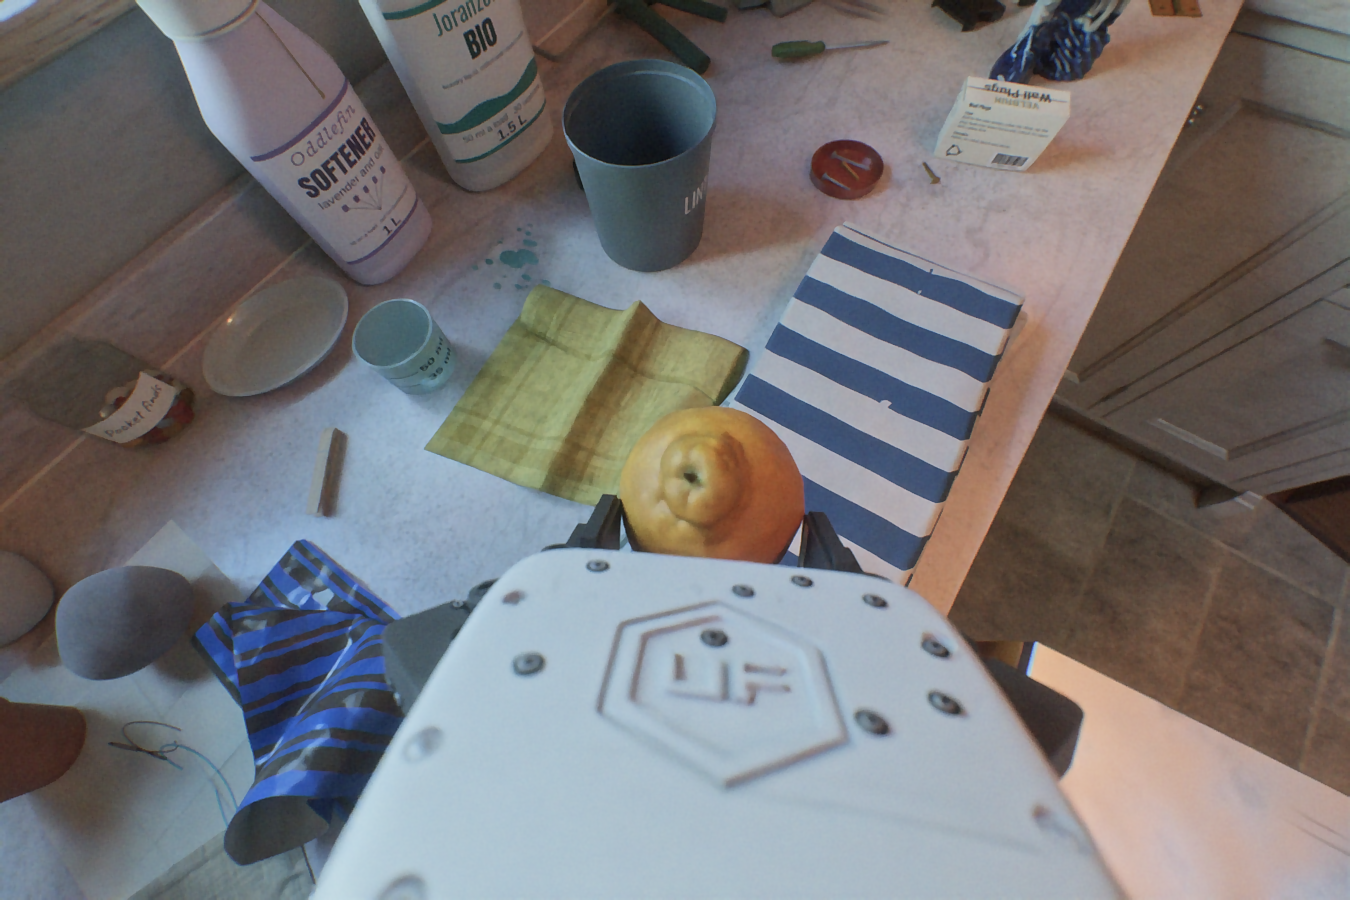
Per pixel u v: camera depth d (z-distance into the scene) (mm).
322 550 397
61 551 412
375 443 430
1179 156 758
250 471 428
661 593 107
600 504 183
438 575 383
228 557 400
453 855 57
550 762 68
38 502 431
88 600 324
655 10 637
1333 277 757
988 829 62
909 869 57
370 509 408
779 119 547
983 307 392
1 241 369
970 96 456
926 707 81
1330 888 290
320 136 378
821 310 398
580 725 73
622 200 397
